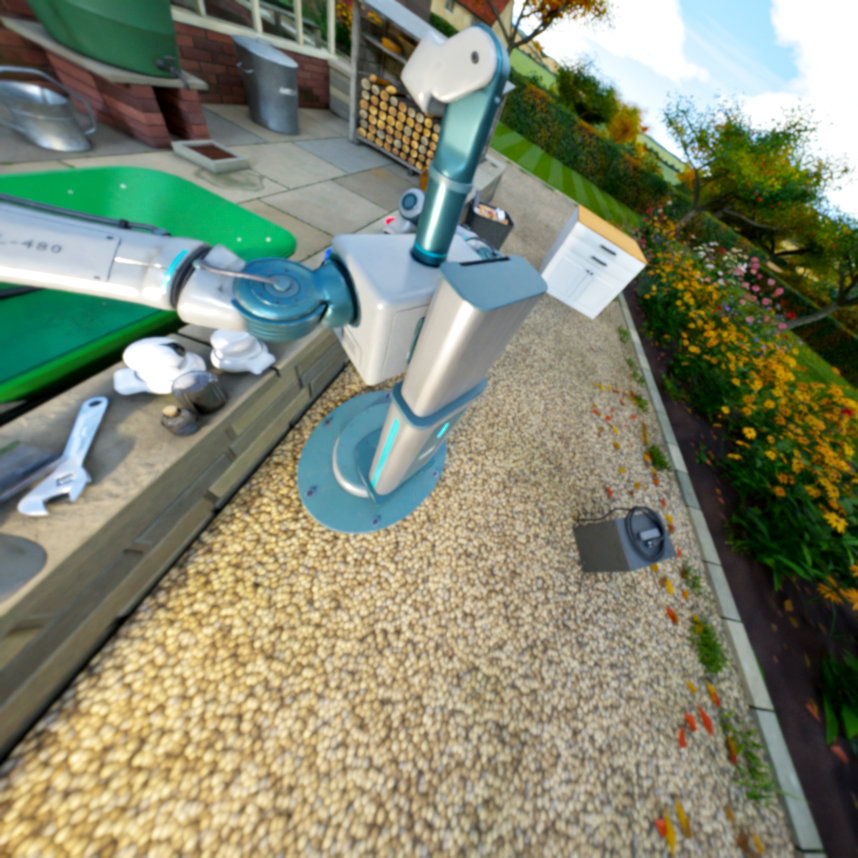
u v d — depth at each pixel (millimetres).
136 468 477
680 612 1192
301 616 713
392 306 353
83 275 242
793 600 1437
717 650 1143
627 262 2311
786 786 939
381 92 2771
